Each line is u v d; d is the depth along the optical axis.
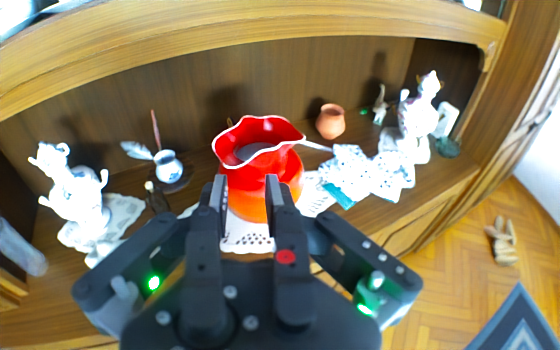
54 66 0.169
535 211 1.291
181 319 0.064
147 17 0.189
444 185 0.615
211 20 0.220
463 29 0.371
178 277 0.435
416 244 1.028
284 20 0.255
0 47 0.124
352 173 0.619
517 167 1.441
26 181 0.472
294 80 0.674
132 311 0.070
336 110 0.709
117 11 0.171
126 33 0.189
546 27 0.327
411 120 0.616
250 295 0.076
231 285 0.079
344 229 0.108
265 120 0.471
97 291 0.065
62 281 0.388
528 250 1.079
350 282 0.101
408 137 0.676
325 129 0.689
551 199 1.180
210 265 0.079
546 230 1.165
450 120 0.693
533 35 0.372
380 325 0.072
